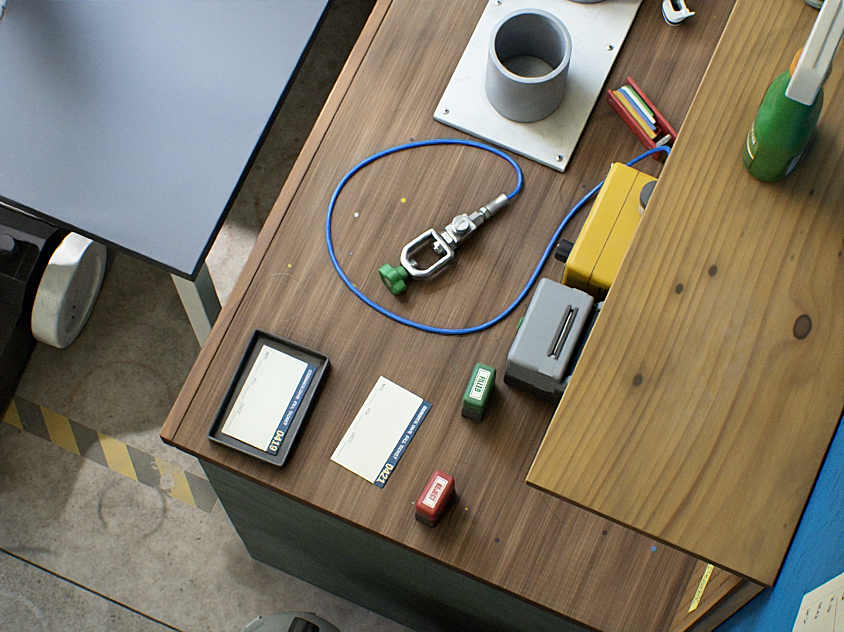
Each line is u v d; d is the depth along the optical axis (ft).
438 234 7.574
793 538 5.349
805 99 5.023
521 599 7.307
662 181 5.624
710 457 5.381
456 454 7.391
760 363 5.462
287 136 10.948
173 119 8.155
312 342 7.522
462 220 7.516
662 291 5.524
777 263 5.550
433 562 7.635
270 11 8.305
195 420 7.428
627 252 5.560
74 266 10.033
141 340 10.590
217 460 7.382
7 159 8.100
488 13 7.896
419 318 7.552
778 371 5.455
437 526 7.309
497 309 7.563
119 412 10.469
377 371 7.488
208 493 10.338
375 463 7.375
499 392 7.464
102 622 10.132
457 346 7.518
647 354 5.469
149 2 8.316
